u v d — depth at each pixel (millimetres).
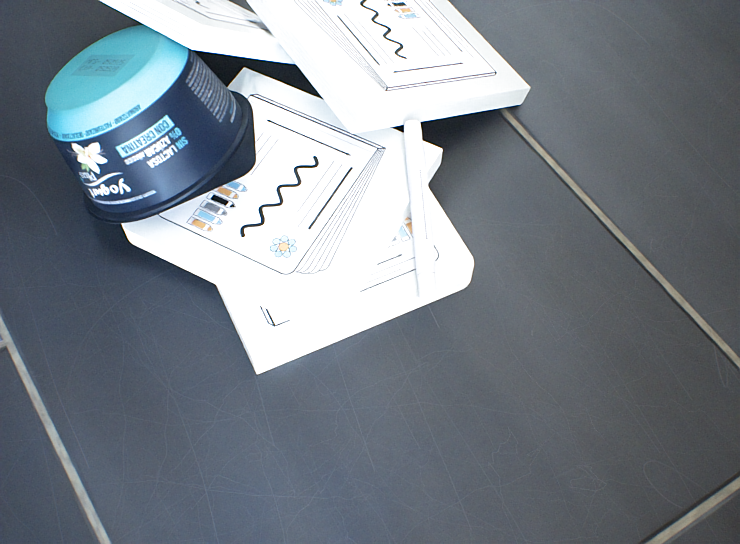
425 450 425
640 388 444
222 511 409
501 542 403
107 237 486
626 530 407
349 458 423
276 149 486
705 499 415
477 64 529
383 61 499
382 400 438
